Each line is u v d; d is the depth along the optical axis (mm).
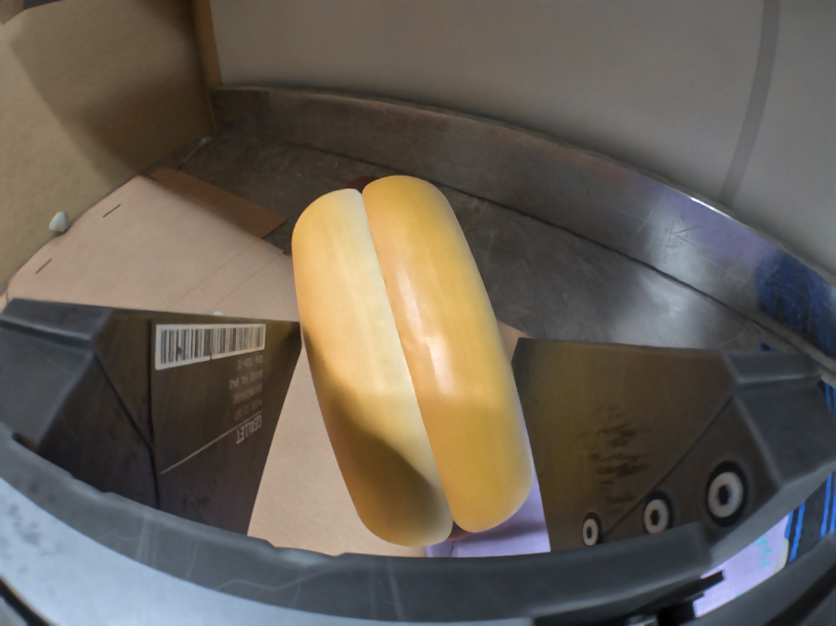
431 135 455
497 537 182
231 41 589
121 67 528
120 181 666
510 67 377
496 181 444
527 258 393
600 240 406
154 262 403
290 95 546
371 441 104
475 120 409
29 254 512
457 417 105
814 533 149
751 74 214
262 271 382
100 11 398
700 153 305
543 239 416
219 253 407
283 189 505
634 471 52
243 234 430
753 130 247
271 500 226
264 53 568
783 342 301
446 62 416
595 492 63
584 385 75
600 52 306
